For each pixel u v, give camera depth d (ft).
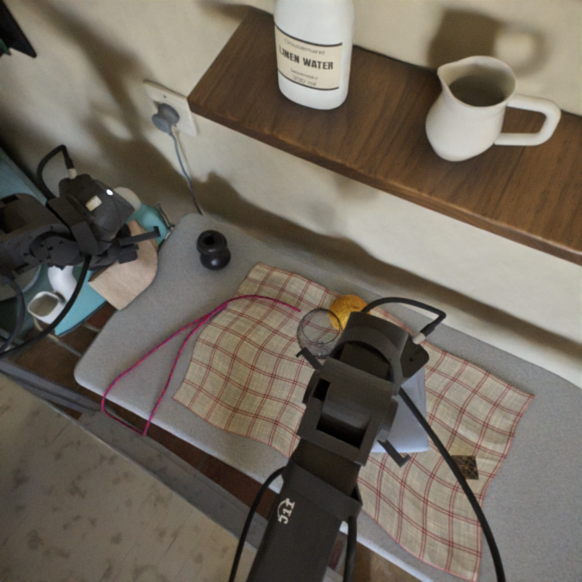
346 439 1.315
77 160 4.137
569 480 2.534
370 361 1.498
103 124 3.362
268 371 2.765
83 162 4.112
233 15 2.016
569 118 1.682
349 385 1.300
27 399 2.797
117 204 2.109
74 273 2.830
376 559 4.965
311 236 3.289
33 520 2.562
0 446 2.705
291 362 2.780
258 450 2.606
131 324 2.900
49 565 2.485
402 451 2.548
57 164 4.444
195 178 3.381
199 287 2.985
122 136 3.375
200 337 2.851
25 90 3.498
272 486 2.545
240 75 1.798
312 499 1.233
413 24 1.681
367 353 1.504
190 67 2.413
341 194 2.698
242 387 2.729
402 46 1.765
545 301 2.676
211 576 2.443
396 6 1.658
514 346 3.275
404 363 1.775
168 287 2.989
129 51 2.547
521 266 2.509
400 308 2.904
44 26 2.738
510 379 2.730
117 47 2.569
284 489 1.260
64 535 2.531
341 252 3.281
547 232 1.518
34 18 2.722
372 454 2.583
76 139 3.785
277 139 1.700
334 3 1.396
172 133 2.834
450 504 2.491
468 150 1.522
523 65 1.630
